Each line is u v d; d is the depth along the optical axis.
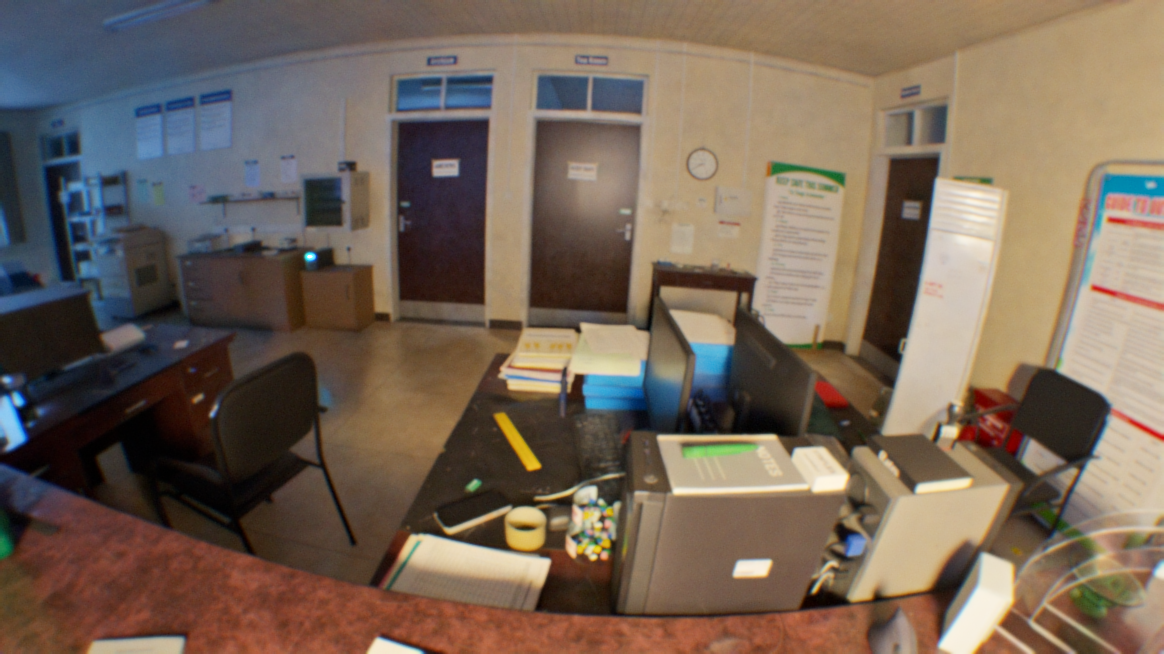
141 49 2.879
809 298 4.322
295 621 0.533
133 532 0.602
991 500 0.577
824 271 4.238
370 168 4.220
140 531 0.610
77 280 4.267
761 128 3.988
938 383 2.347
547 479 1.135
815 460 0.598
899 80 3.337
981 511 0.583
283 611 0.544
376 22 3.308
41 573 0.459
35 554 0.485
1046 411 1.597
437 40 3.835
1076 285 1.646
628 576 0.612
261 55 3.772
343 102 3.974
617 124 4.190
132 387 1.337
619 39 3.796
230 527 1.227
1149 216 1.241
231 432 1.148
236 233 4.407
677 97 3.945
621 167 4.312
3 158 3.595
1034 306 2.060
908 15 2.279
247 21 2.820
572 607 0.753
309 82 3.951
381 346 4.000
